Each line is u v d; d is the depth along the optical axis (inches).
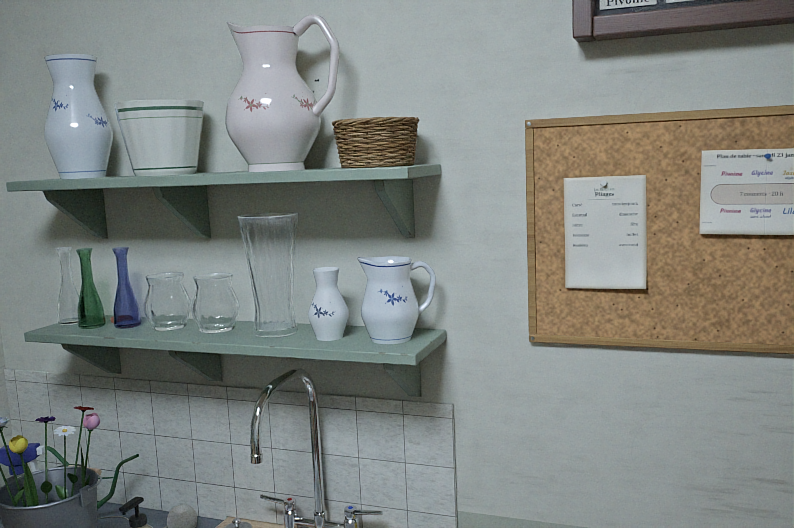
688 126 51.76
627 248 54.42
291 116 55.48
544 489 59.98
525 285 57.97
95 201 69.59
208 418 70.07
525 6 54.77
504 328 59.08
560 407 58.48
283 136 55.73
